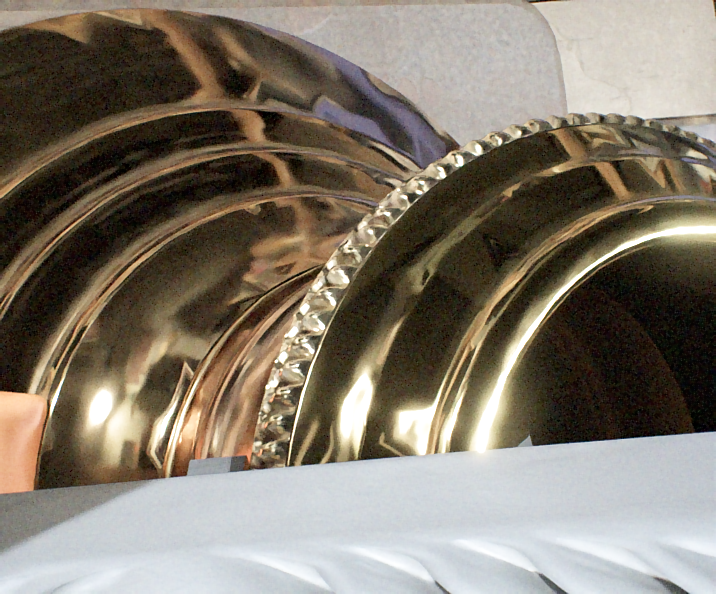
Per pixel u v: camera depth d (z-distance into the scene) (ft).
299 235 0.997
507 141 0.844
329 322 0.782
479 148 0.836
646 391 1.034
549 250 0.803
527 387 1.320
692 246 0.869
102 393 0.928
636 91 4.968
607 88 4.903
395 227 0.801
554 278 0.797
